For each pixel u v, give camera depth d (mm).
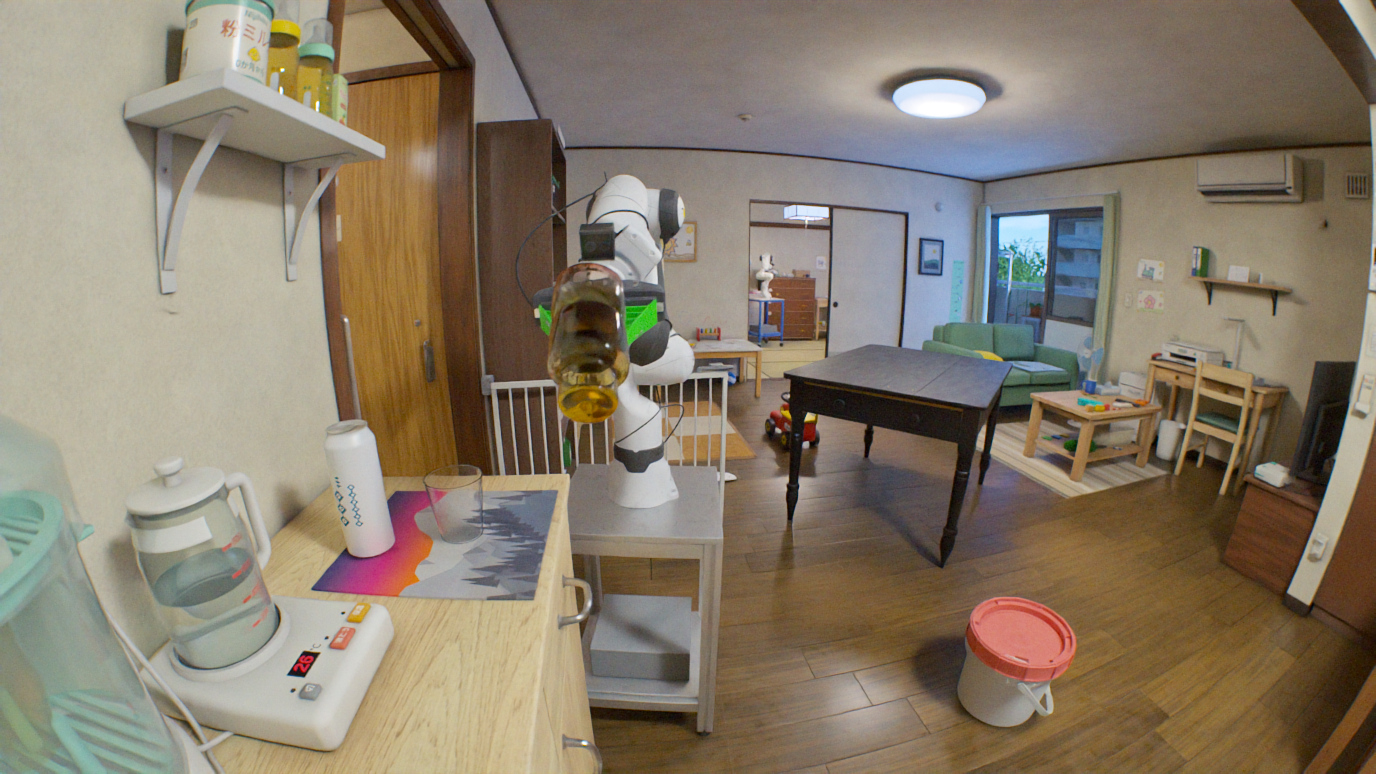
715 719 1222
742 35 2147
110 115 276
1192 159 2459
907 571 1873
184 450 427
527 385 1916
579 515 1101
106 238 303
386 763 287
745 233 4909
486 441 1950
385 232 1793
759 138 4203
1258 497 1336
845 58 2322
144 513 251
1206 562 1529
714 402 4462
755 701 1282
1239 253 2211
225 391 509
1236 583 1330
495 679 392
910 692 1251
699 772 1049
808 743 1118
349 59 1629
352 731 309
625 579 1901
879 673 1346
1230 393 2107
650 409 1119
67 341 265
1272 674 844
